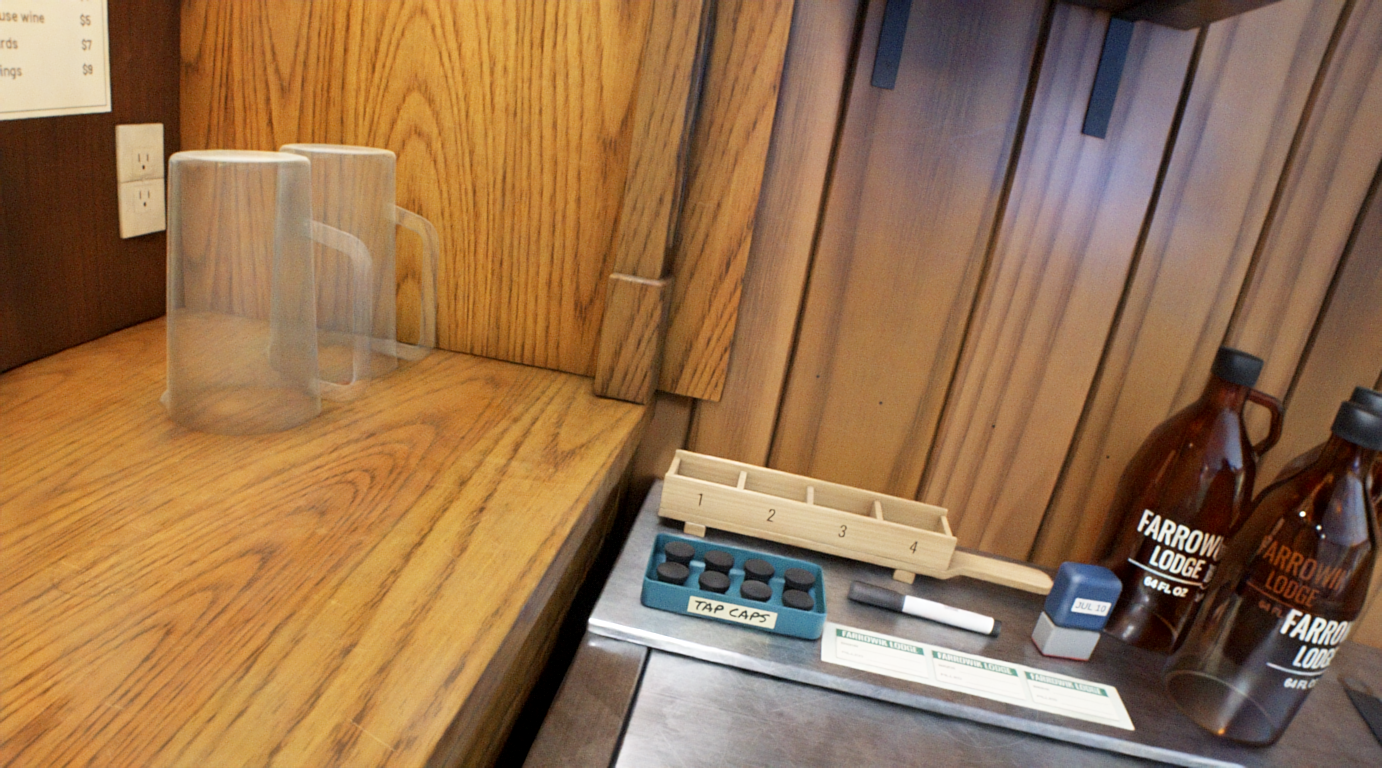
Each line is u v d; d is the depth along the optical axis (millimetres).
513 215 826
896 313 809
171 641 409
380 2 754
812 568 748
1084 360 785
